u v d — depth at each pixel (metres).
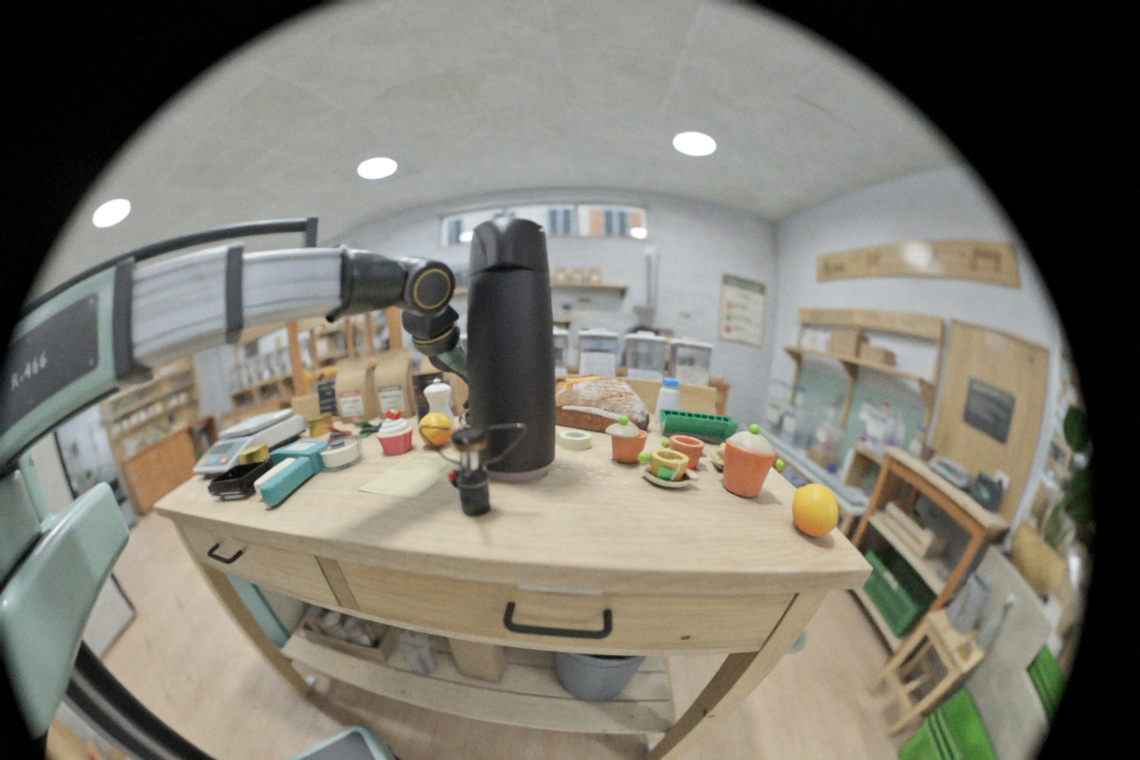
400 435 0.507
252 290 0.139
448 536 0.307
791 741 0.672
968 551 0.408
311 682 0.922
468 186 1.878
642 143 1.109
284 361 2.933
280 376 3.033
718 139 0.817
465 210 2.268
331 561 0.371
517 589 0.338
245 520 0.332
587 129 1.028
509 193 2.078
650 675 0.806
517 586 0.336
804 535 0.293
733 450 0.355
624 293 2.544
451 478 0.342
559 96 0.688
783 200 1.250
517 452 0.381
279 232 0.141
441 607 0.375
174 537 1.692
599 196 2.011
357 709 0.869
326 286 0.190
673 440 0.447
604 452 0.511
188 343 0.112
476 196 2.109
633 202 2.025
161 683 0.618
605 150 1.279
